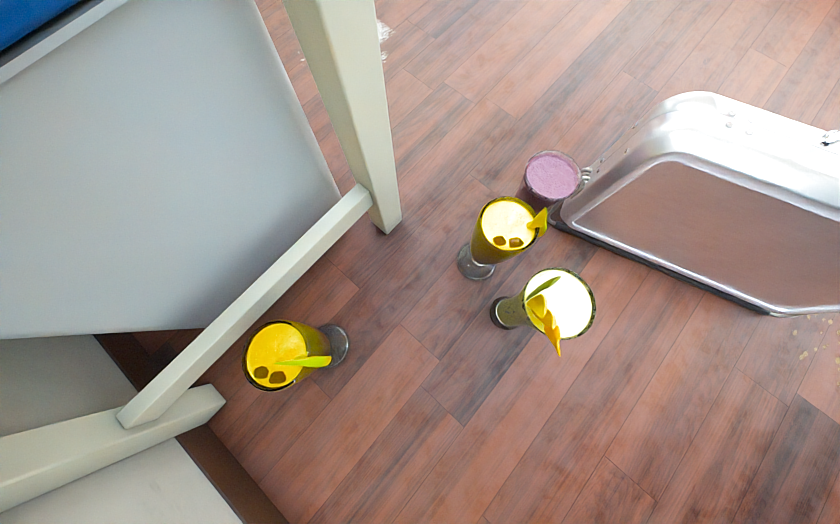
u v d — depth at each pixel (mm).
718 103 285
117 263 232
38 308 207
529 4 677
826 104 598
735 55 634
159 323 318
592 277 504
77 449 258
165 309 310
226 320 331
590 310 309
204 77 193
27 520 237
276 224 368
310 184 368
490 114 596
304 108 602
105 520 272
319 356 305
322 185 392
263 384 294
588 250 517
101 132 169
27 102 140
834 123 586
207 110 208
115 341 444
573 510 415
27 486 229
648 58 633
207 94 201
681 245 419
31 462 229
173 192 229
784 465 428
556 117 593
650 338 477
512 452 434
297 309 492
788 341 475
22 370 323
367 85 225
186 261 289
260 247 373
